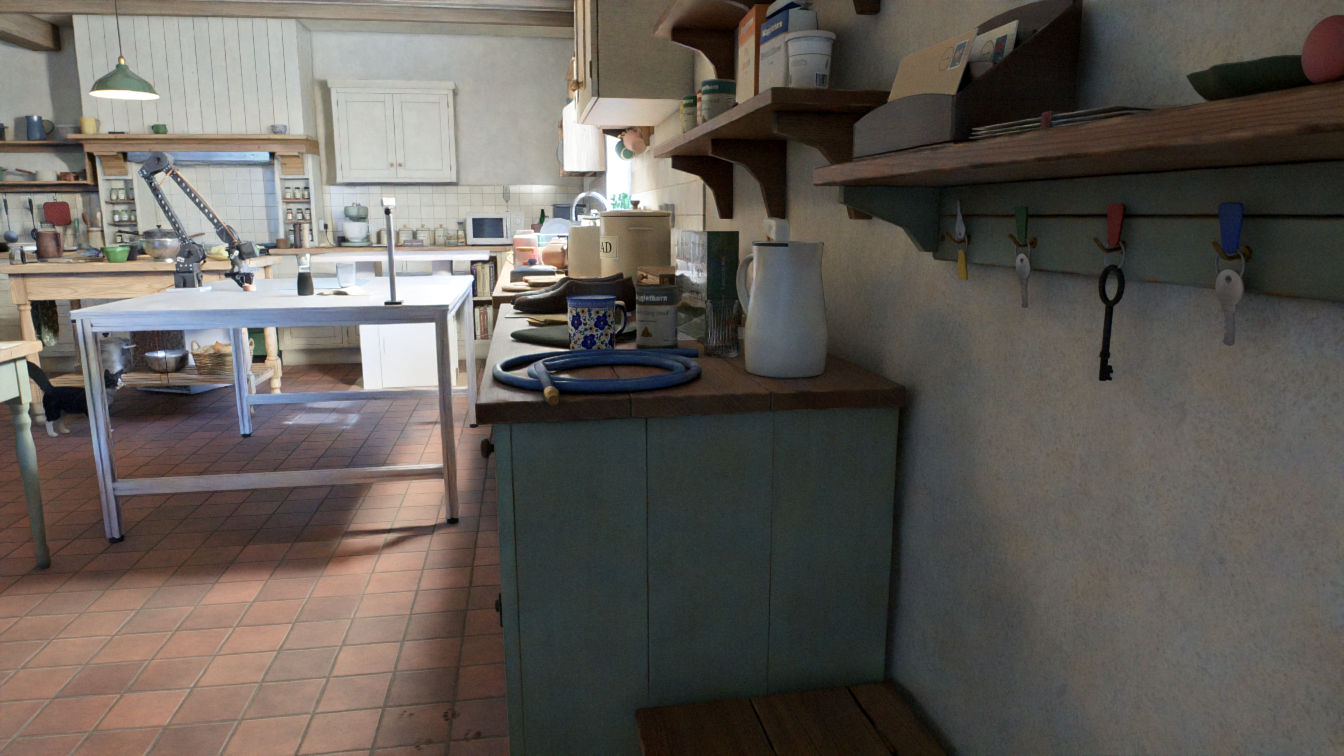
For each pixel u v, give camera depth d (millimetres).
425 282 3985
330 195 6843
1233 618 630
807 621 1191
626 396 1066
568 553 1107
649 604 1142
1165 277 665
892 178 822
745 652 1183
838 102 1148
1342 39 352
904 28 1140
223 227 3518
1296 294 550
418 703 1958
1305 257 541
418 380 5577
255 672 2086
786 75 1304
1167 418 692
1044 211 819
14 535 2980
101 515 3193
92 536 2978
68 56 6312
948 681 1083
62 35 6278
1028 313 883
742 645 1180
